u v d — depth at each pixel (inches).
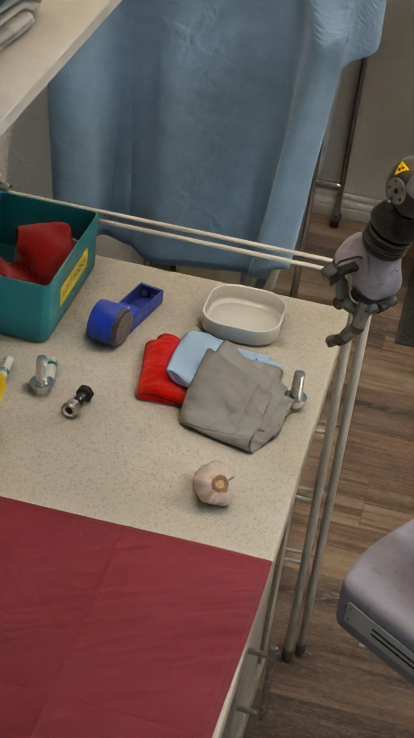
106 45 87.66
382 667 111.60
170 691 59.71
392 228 66.37
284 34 84.37
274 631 113.63
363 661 111.92
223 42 85.39
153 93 88.00
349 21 81.40
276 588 97.82
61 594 63.78
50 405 75.38
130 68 88.52
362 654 112.54
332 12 81.08
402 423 138.91
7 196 86.19
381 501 128.63
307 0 81.60
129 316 80.18
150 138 89.74
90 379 77.71
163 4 84.59
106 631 62.19
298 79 83.70
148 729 57.88
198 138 89.10
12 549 65.86
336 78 83.17
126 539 67.26
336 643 113.25
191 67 86.43
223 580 65.65
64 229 84.25
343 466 132.29
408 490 130.36
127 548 66.75
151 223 87.59
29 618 62.33
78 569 65.23
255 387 76.41
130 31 87.09
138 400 76.58
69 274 81.50
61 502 69.02
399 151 166.62
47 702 58.48
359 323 70.44
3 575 64.38
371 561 67.95
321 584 118.75
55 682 59.43
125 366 79.09
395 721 107.10
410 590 66.56
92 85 88.39
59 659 60.52
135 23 86.61
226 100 87.57
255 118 87.95
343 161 166.51
